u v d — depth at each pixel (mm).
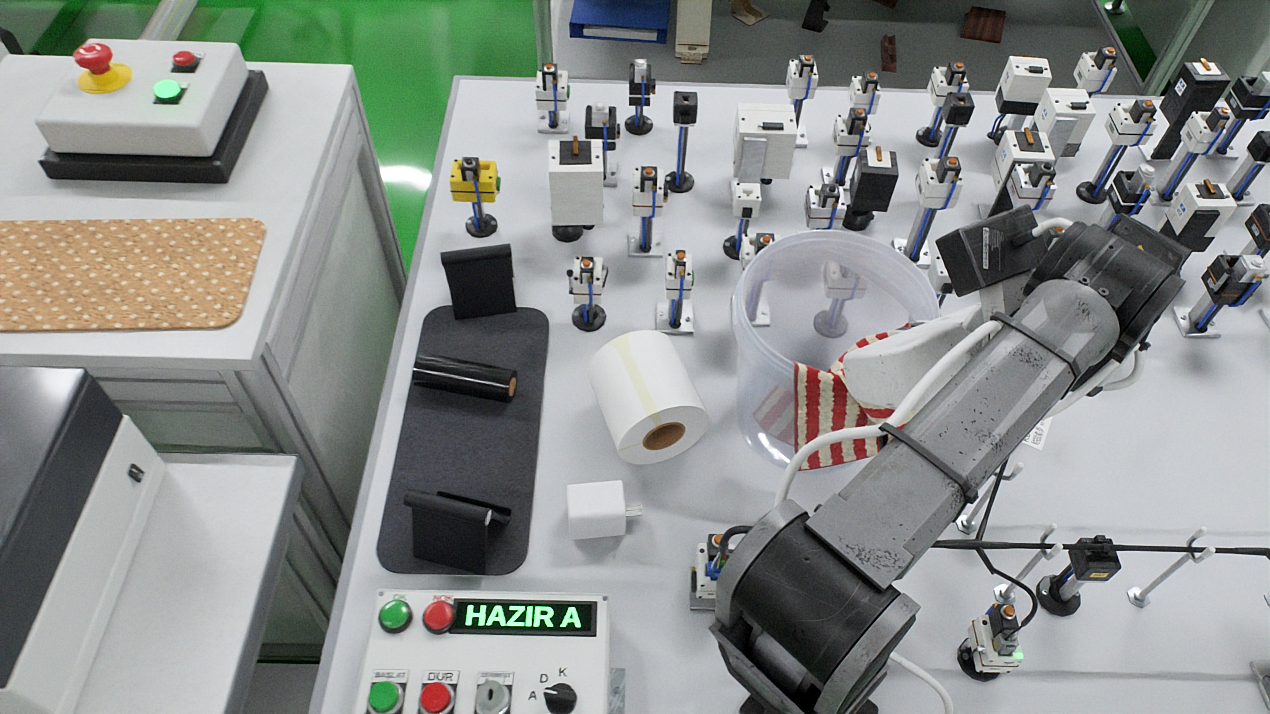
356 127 1221
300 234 1024
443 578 867
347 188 1188
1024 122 1322
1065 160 1272
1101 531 917
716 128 1294
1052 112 1140
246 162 1074
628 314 1076
